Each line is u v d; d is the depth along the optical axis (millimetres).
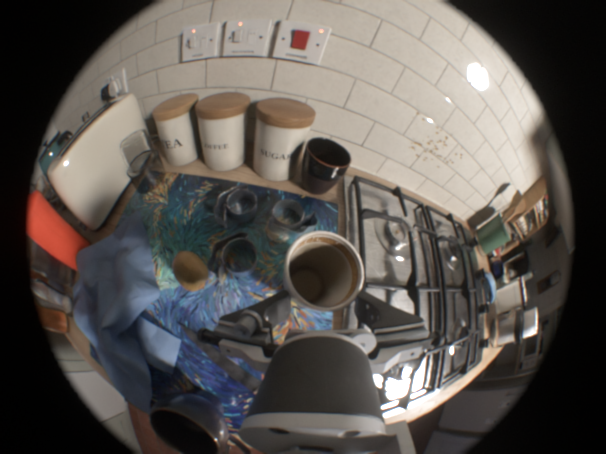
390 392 185
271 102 236
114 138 152
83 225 144
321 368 52
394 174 415
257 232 278
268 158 286
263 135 250
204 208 275
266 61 207
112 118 123
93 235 180
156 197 260
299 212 303
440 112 222
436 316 271
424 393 168
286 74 233
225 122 227
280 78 241
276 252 271
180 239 241
